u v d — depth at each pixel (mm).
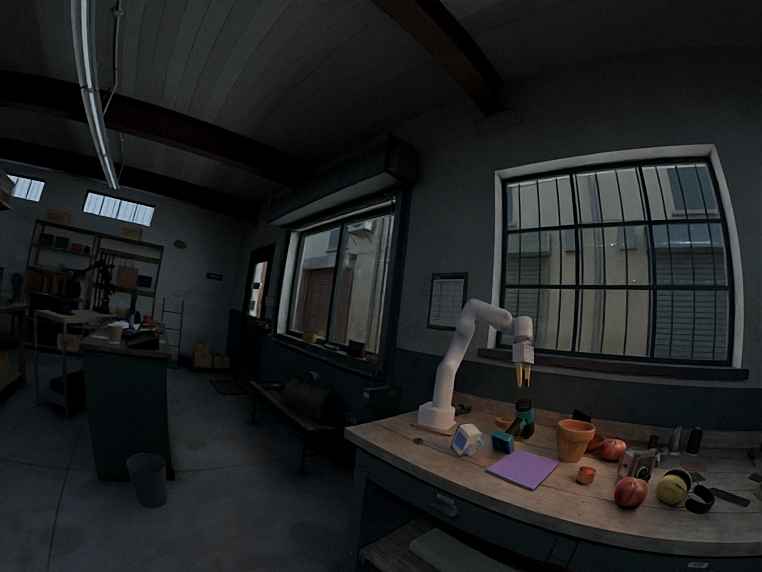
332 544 1119
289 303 3323
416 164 1874
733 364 577
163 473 1063
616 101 989
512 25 1032
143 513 860
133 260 3539
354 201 2342
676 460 541
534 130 1357
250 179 3502
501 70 1409
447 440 964
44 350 2172
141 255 3641
